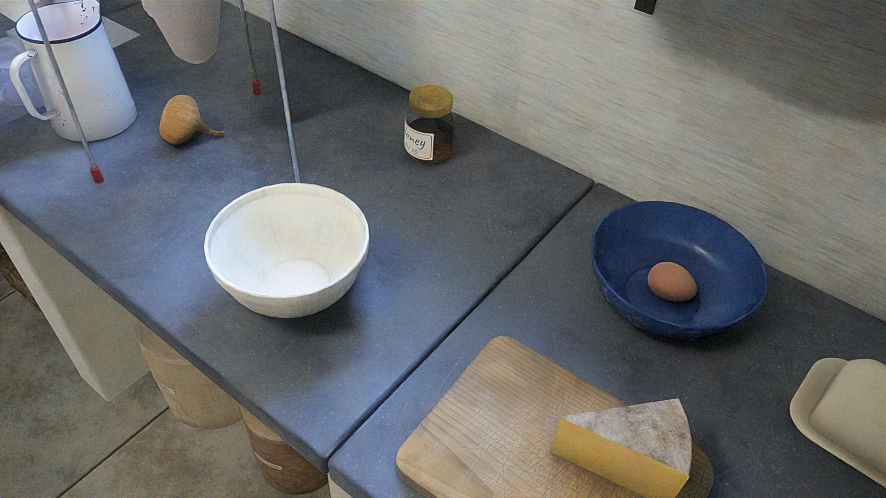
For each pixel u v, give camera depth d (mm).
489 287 792
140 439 1523
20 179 884
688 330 684
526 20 860
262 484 1463
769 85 717
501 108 970
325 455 641
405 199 888
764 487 634
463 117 1019
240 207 758
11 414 1552
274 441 1278
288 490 1429
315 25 1124
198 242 820
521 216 875
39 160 912
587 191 924
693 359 731
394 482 623
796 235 794
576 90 873
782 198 779
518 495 601
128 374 1584
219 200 872
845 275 783
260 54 1117
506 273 812
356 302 766
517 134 979
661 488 584
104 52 893
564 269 814
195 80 1057
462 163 944
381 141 971
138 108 1001
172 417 1563
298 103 1026
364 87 1063
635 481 596
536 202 895
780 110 724
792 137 732
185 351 729
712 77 750
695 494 608
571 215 880
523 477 612
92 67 883
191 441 1524
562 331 750
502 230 856
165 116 902
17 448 1496
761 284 728
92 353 1462
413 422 666
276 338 728
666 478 572
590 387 681
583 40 825
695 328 678
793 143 735
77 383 1614
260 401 675
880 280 761
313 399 679
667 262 769
